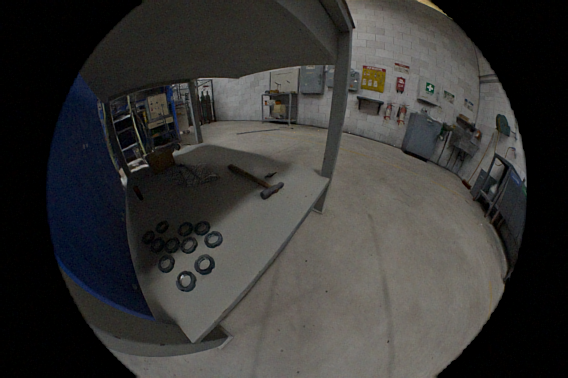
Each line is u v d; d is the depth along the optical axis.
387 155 1.730
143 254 0.218
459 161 1.451
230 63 0.316
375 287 0.362
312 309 0.326
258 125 3.246
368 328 0.242
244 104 4.005
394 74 1.560
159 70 0.186
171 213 0.358
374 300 0.321
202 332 0.126
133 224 0.287
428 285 0.297
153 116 1.169
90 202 0.136
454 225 0.536
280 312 0.318
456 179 1.370
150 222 0.311
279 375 0.140
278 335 0.255
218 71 0.378
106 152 0.373
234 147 1.618
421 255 0.429
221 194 0.456
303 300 0.353
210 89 4.389
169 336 0.075
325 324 0.280
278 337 0.249
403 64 1.303
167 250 0.241
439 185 1.063
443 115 1.330
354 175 1.075
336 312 0.310
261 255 0.279
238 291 0.207
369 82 1.952
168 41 0.087
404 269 0.395
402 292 0.316
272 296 0.363
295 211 0.400
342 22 0.169
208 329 0.137
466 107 0.799
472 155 0.987
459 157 1.420
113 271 0.126
